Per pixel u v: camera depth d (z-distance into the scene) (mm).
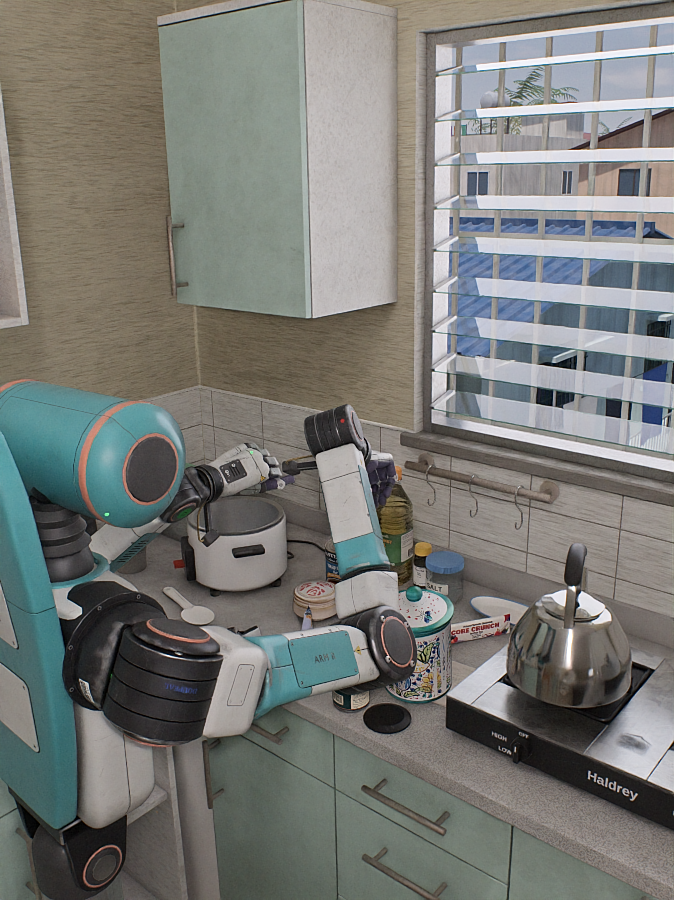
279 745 1633
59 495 866
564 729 1284
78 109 1961
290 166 1598
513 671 1335
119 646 810
